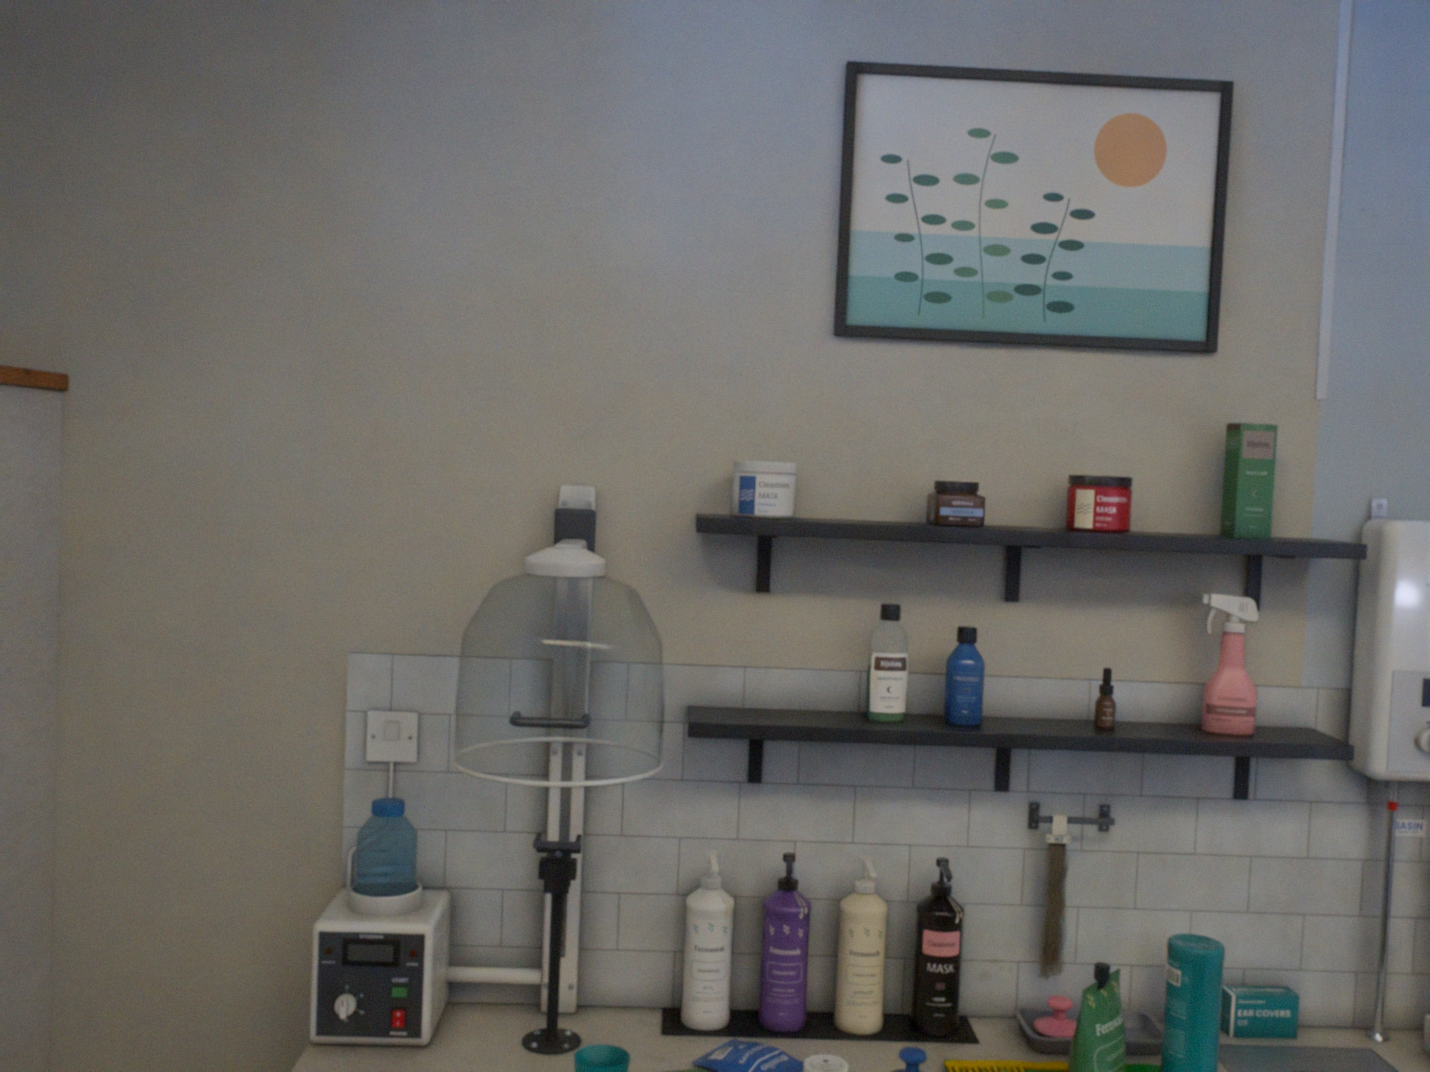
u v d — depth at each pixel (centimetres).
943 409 238.0
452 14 231.7
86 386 232.7
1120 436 239.3
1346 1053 234.2
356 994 219.2
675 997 240.8
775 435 237.2
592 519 229.3
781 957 230.6
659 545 237.5
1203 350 236.9
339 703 236.9
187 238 232.0
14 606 218.6
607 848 239.1
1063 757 241.1
